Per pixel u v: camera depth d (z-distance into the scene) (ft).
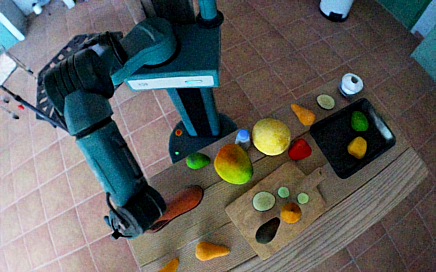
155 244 2.633
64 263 5.155
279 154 2.912
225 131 5.278
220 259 2.516
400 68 6.438
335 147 2.867
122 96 6.872
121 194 1.037
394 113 5.893
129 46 1.819
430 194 4.943
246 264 2.471
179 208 2.585
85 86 0.953
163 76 2.012
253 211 2.632
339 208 2.593
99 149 0.963
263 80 6.623
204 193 2.817
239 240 2.579
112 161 0.992
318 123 2.859
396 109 5.932
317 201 2.599
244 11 7.790
